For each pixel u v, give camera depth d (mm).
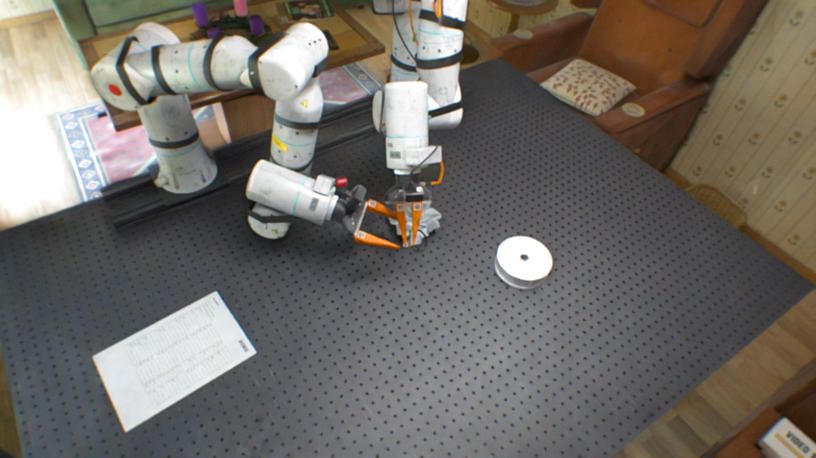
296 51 1022
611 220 1508
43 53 3336
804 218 2306
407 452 1060
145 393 1116
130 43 1124
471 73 1976
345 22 2598
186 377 1143
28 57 3300
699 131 2569
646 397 1160
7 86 3094
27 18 3535
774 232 2445
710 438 1904
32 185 2579
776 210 2397
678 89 2280
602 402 1148
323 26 2563
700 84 2310
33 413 1078
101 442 1047
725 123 2443
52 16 3606
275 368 1166
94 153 2742
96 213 1440
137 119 2043
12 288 1272
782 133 2247
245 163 1598
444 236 1441
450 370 1181
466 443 1077
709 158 2579
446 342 1227
